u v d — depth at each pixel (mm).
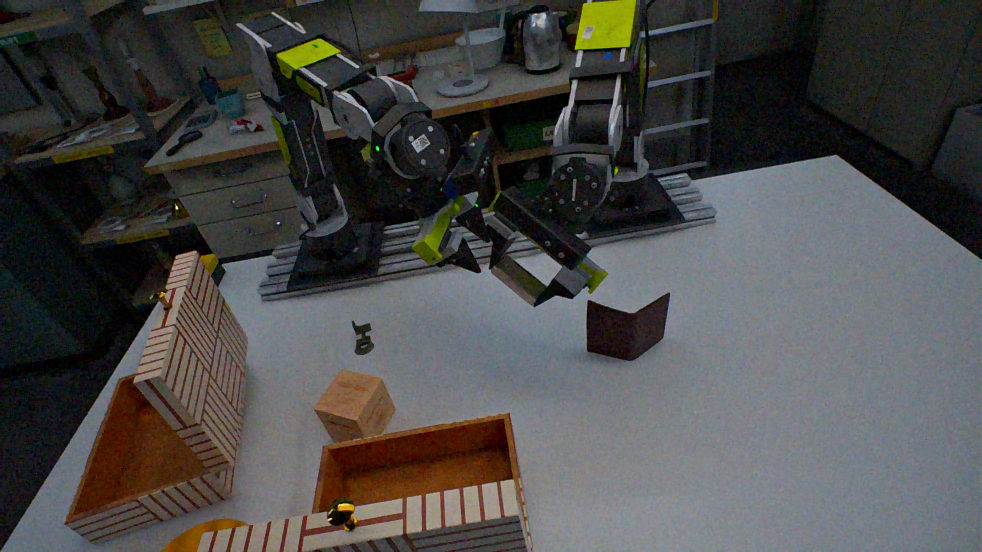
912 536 542
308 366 882
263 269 1138
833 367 713
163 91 2308
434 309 942
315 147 873
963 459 593
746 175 1112
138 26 2137
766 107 3259
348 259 1022
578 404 735
